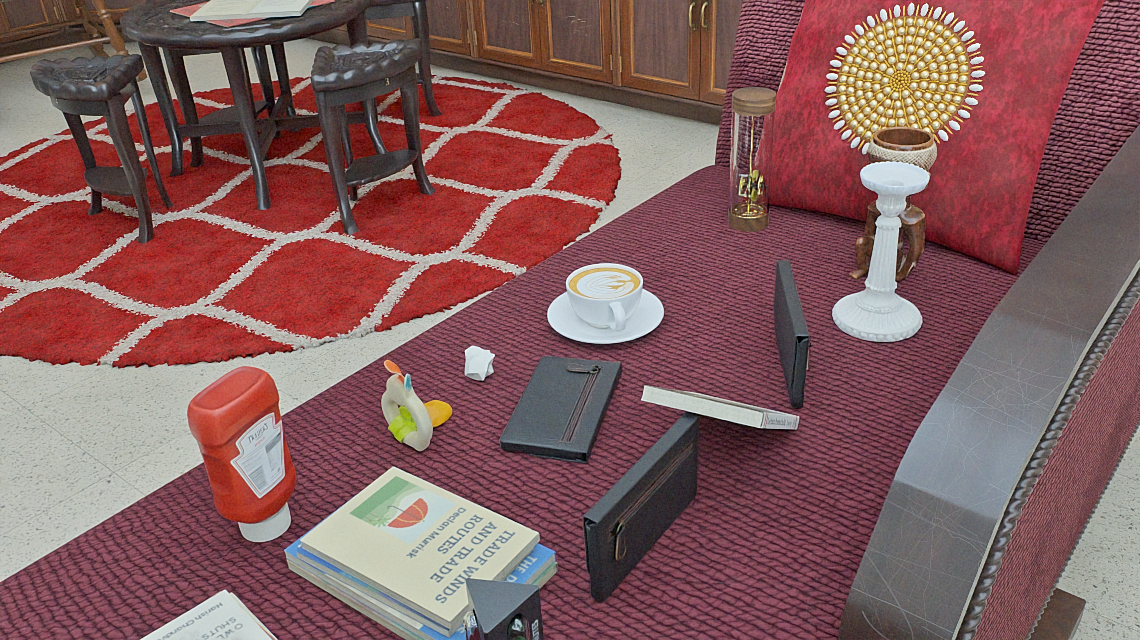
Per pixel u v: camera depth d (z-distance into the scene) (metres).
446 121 3.272
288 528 0.975
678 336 1.248
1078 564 1.472
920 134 1.282
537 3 3.323
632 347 1.231
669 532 0.946
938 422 0.828
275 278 2.364
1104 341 0.948
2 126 3.462
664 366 1.191
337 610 0.880
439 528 0.907
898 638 0.785
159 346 2.115
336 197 2.537
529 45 3.435
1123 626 1.369
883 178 1.176
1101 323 0.895
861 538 0.946
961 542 0.776
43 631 0.878
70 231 2.644
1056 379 0.839
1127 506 1.573
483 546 0.884
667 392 0.944
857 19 1.433
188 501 1.032
